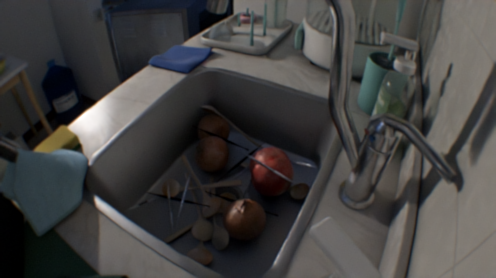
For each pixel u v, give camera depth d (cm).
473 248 13.0
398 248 25.5
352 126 30.7
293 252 31.6
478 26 20.9
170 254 31.0
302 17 82.6
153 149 54.2
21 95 149.7
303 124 58.1
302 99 54.8
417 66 54.9
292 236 33.2
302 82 58.1
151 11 139.6
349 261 15.0
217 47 69.1
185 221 51.3
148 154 53.2
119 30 150.6
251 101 61.2
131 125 47.6
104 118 49.4
